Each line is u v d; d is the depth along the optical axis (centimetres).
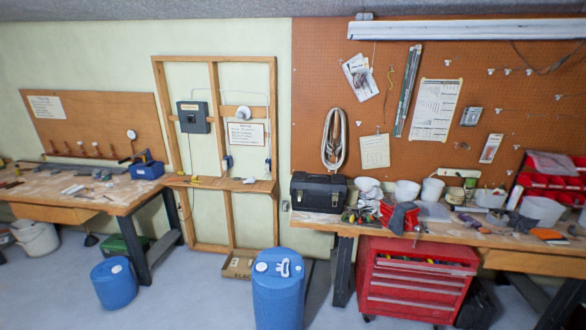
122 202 179.6
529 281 199.6
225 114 194.6
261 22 169.7
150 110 207.3
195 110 193.9
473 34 127.4
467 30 124.0
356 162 197.8
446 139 180.0
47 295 205.5
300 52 171.3
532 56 152.3
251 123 197.4
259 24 170.4
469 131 175.4
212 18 172.0
